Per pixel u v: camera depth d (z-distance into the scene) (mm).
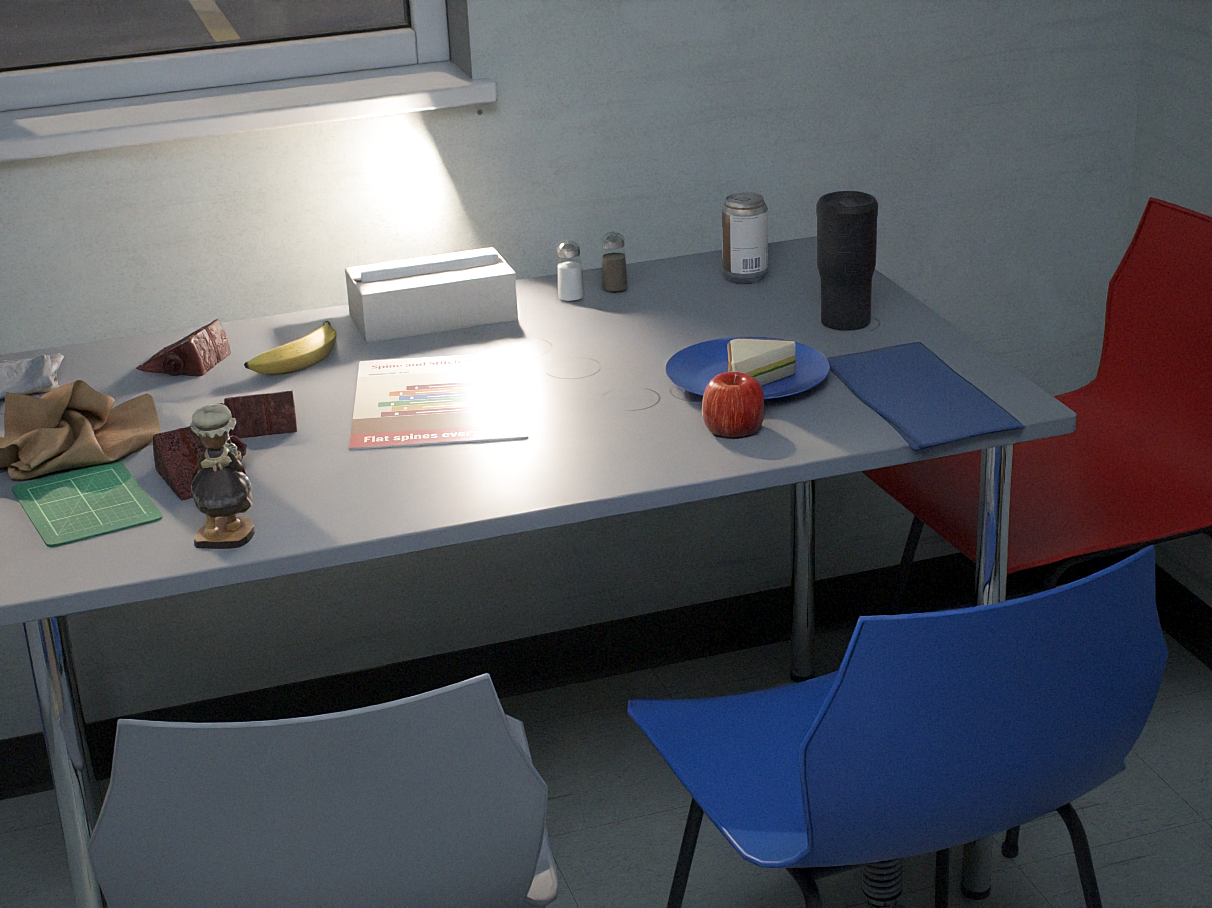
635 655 3296
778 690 2385
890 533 3363
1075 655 1934
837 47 2978
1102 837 2833
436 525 2176
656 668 3307
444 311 2705
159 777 1742
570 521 2217
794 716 2325
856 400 2443
